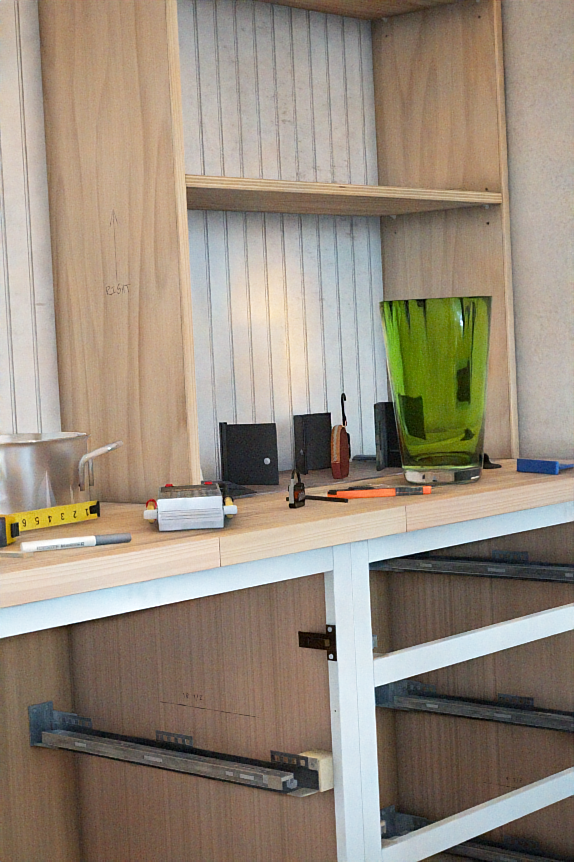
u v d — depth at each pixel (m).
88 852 2.719
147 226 2.543
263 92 3.074
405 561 3.219
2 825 2.615
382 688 3.315
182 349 2.511
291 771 2.336
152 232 2.536
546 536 3.074
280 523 2.214
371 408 3.306
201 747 2.522
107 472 2.645
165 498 2.185
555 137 3.069
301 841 2.395
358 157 3.277
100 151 2.603
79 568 1.919
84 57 2.612
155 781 2.597
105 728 2.669
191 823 2.548
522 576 3.038
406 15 3.245
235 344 3.018
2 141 2.626
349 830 2.316
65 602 1.936
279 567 2.210
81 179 2.637
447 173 3.206
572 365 3.078
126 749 2.501
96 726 2.683
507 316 3.136
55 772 2.694
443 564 3.157
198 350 2.948
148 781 2.608
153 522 2.210
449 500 2.447
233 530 2.157
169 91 2.491
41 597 1.878
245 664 2.446
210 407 2.970
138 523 2.301
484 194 3.082
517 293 3.149
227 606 2.463
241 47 3.030
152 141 2.523
